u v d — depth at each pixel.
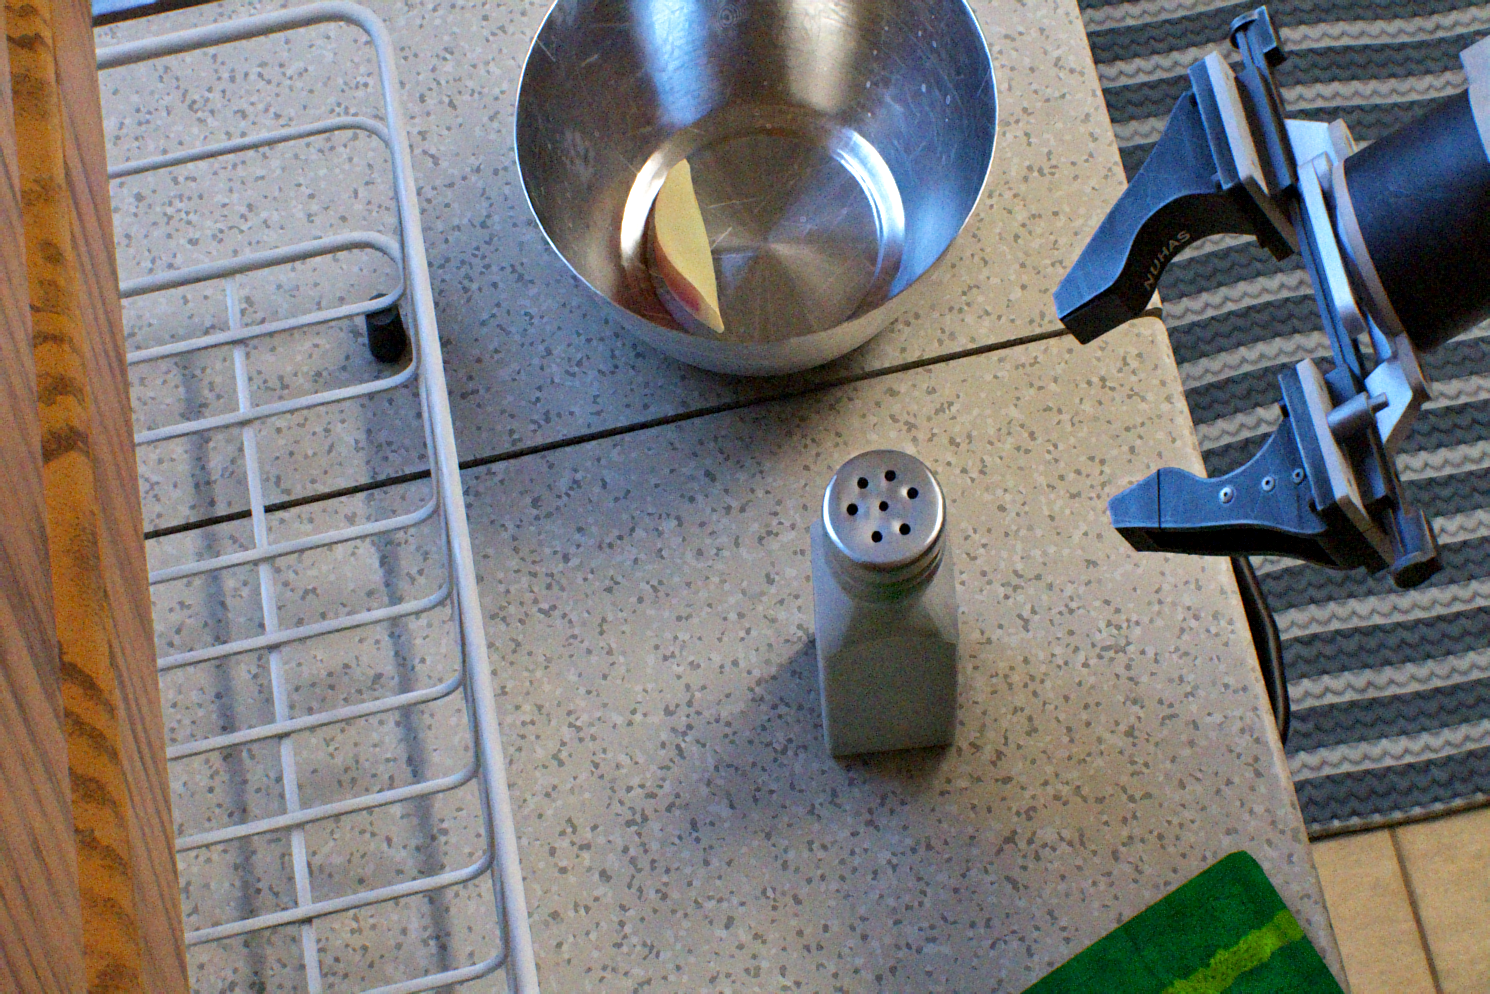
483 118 1.290
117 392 0.618
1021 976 1.113
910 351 1.231
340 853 1.144
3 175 0.516
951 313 1.238
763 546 1.195
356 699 1.172
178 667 1.156
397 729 1.166
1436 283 1.012
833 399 1.223
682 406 1.224
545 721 1.165
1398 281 1.014
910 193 1.248
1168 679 1.163
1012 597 1.181
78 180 0.609
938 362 1.233
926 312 1.239
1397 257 1.012
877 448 1.212
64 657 0.537
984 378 1.224
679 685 1.170
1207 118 1.061
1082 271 1.083
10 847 0.421
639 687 1.170
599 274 1.223
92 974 0.511
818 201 1.260
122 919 0.520
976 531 1.194
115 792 0.532
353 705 1.171
